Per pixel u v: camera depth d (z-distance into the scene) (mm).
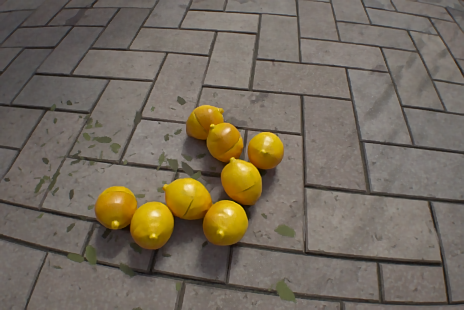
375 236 390
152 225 343
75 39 712
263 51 657
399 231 393
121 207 361
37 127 528
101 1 841
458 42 698
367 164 467
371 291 347
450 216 402
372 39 690
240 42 682
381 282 354
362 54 650
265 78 601
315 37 694
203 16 761
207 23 737
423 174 450
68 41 707
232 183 385
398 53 655
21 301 338
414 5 818
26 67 649
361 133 506
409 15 776
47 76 623
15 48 703
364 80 593
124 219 366
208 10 784
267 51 657
